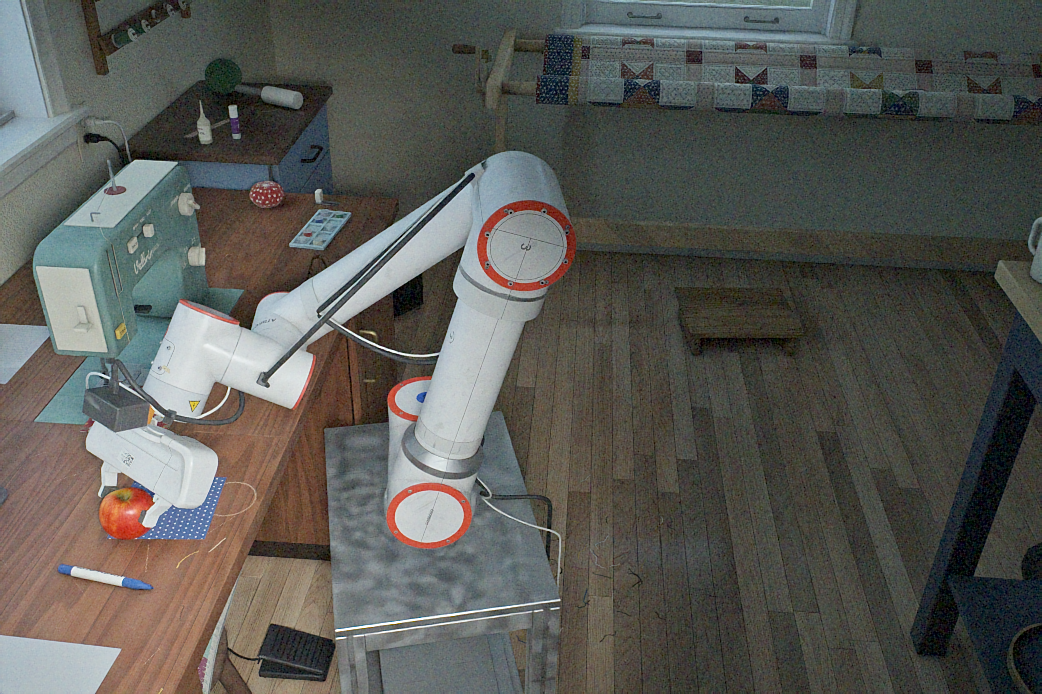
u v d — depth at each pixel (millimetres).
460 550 1516
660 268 3643
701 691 2038
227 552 1278
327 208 2192
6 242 1905
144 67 2450
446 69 3440
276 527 2270
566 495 2549
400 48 3413
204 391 1273
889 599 2270
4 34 1941
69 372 1620
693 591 2274
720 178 3579
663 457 2692
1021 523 2502
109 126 2288
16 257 1941
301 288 1367
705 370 3069
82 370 1626
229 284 1886
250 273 1925
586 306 3389
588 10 3376
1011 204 3554
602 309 3374
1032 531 2478
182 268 1722
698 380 3017
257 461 1437
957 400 2961
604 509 2506
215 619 1208
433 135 3570
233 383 1282
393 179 3672
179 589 1222
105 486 1297
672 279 3572
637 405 2897
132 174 1656
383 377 2284
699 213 3657
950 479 2643
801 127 3460
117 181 1630
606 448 2720
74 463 1423
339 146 3618
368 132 3582
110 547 1281
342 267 1345
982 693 2054
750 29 3374
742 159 3536
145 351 1679
